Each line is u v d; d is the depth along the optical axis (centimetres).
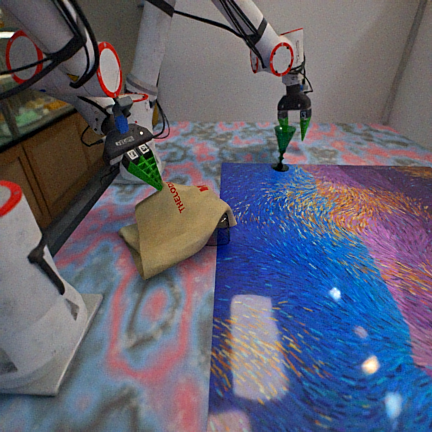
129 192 76.4
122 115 53.2
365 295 46.1
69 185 226.5
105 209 69.1
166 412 32.1
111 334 40.4
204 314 43.2
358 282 48.5
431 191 75.9
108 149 50.9
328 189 77.2
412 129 111.8
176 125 131.3
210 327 41.3
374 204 70.4
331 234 60.0
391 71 120.3
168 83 128.2
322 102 128.9
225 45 118.5
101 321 42.2
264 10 111.0
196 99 131.4
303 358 37.2
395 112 123.3
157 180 55.5
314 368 36.1
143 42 76.5
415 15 109.0
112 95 45.7
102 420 31.4
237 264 52.4
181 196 53.8
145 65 79.1
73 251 55.8
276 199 72.7
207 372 35.8
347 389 34.0
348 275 49.9
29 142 177.5
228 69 123.5
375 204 70.4
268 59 73.5
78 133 239.0
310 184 79.8
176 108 134.2
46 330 33.8
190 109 134.1
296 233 60.4
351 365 36.4
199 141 111.9
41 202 190.2
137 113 72.0
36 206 186.9
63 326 35.9
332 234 60.0
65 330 36.1
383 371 35.8
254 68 86.0
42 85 44.5
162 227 52.5
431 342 39.1
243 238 59.0
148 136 58.3
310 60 119.7
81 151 244.6
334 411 32.0
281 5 109.8
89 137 258.6
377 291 46.8
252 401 32.9
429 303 44.7
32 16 31.7
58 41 35.4
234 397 33.3
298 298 45.6
